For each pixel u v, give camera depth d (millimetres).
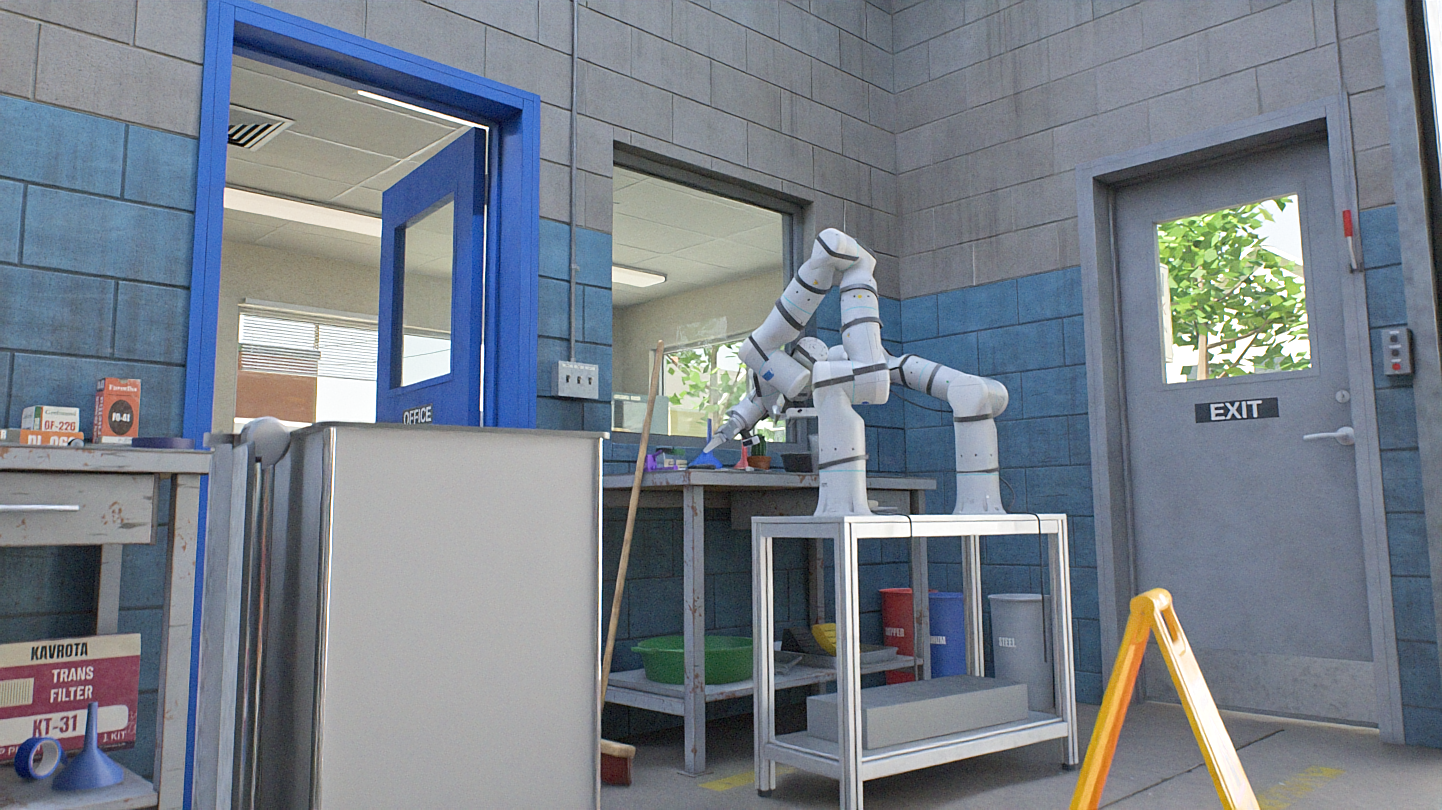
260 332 7417
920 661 3735
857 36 4801
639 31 3846
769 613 2776
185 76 2706
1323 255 3680
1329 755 3117
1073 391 4165
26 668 2215
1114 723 2037
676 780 2898
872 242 4725
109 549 2422
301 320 7636
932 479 3847
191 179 2692
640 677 3344
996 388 3154
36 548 2378
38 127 2461
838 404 2756
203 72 2728
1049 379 4246
